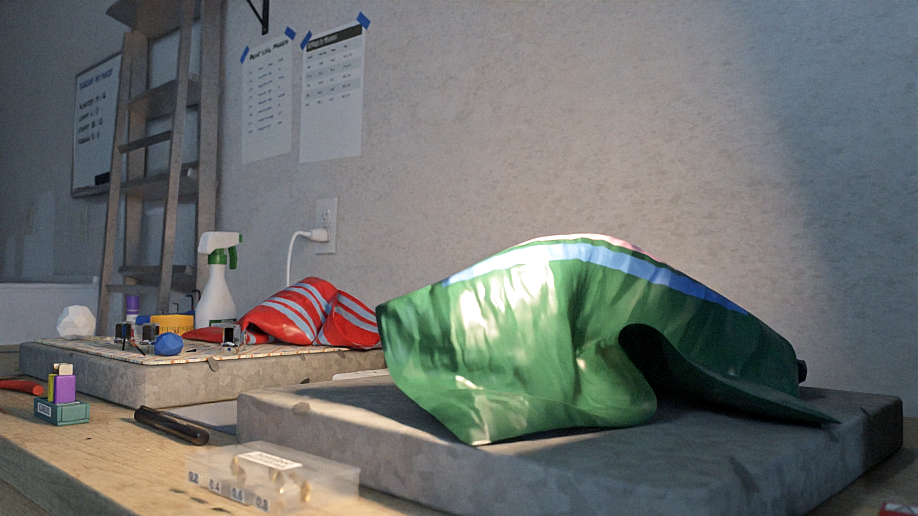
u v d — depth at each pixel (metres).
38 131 2.861
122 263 2.220
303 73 1.567
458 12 1.246
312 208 1.526
